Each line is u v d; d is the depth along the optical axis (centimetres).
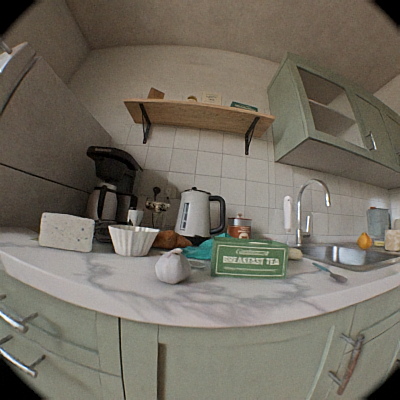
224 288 17.6
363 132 61.2
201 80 93.5
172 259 17.7
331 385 13.7
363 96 70.2
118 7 63.2
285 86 71.4
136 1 61.3
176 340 15.0
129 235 26.1
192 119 76.2
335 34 64.9
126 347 14.0
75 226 23.1
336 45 73.0
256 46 95.9
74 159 50.1
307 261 32.6
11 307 12.8
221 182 79.4
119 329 14.7
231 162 82.1
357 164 67.4
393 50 50.2
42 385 9.8
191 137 83.1
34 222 33.6
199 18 77.6
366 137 60.8
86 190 60.3
